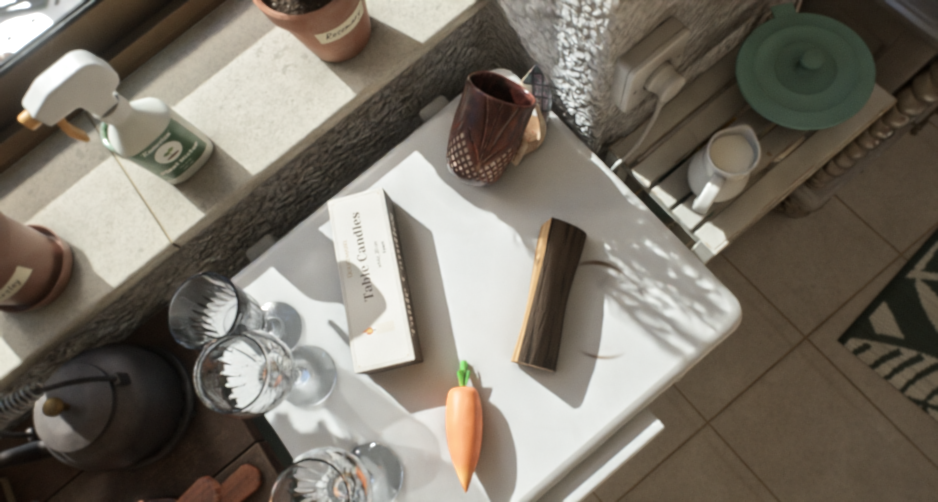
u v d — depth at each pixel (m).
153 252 0.704
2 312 0.712
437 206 0.729
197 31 0.776
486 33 0.843
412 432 0.666
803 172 0.760
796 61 0.727
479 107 0.623
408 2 0.743
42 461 0.787
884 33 0.890
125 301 0.774
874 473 1.348
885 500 1.332
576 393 0.652
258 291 0.733
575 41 0.635
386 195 0.707
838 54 0.723
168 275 0.795
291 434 0.684
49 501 0.772
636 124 0.865
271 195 0.808
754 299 1.477
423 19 0.734
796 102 0.715
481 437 0.631
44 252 0.675
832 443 1.375
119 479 0.766
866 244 1.474
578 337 0.667
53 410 0.633
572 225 0.662
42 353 0.700
